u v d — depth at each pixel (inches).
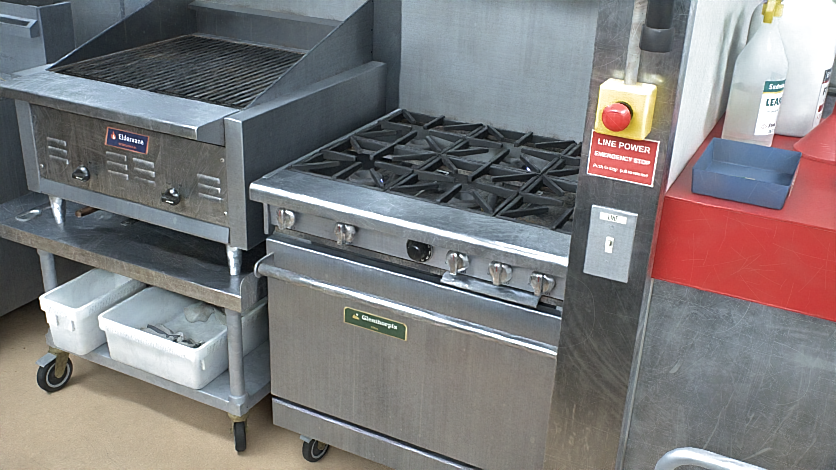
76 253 101.41
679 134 53.44
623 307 55.07
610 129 48.25
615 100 48.77
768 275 51.81
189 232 95.71
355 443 96.80
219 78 101.67
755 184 51.51
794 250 50.62
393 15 119.28
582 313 56.55
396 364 89.92
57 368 114.32
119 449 105.53
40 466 102.24
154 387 117.36
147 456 104.56
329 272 89.71
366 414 94.29
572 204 102.02
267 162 92.27
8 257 119.16
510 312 81.42
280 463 104.33
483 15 103.37
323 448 104.07
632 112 48.51
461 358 85.86
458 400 87.87
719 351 56.50
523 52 102.72
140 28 112.96
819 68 62.23
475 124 107.19
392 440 94.30
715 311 55.68
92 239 103.02
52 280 110.24
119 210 99.07
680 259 53.95
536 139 105.03
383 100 112.10
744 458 58.34
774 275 51.65
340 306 90.63
